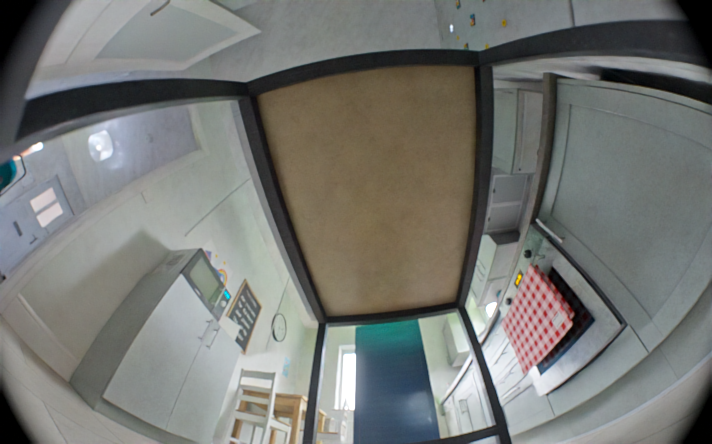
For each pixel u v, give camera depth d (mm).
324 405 2614
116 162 2138
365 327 1286
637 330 257
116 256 822
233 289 2033
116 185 2340
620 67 227
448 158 682
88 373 378
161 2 423
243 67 1734
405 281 975
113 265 792
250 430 1581
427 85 564
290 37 1607
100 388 348
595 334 403
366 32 1599
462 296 974
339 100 596
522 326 780
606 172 398
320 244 870
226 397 1468
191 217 1559
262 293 2617
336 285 991
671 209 180
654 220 238
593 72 383
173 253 1220
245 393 1650
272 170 687
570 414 459
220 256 1907
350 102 599
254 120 580
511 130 1162
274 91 575
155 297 827
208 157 1806
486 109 549
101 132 1730
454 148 664
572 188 566
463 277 924
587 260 506
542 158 664
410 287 996
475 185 710
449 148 665
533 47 264
